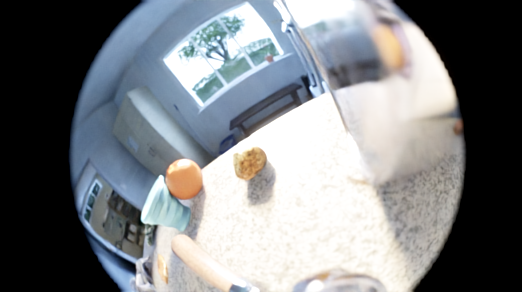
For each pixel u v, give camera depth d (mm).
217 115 1838
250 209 133
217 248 114
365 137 55
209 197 186
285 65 1549
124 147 1108
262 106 1588
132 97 810
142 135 1134
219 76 1501
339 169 110
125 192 898
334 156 122
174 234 168
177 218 152
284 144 177
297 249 82
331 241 73
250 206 136
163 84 1241
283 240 93
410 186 53
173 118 1609
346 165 108
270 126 231
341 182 101
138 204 1043
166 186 162
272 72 1593
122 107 759
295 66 1577
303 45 449
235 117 1886
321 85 592
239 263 92
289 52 1407
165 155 1438
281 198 124
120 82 736
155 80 1138
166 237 174
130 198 943
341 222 79
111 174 723
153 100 1232
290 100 1937
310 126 173
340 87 74
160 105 1374
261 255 91
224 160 238
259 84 1679
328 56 58
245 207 139
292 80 1722
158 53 877
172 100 1456
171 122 1532
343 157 115
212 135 2029
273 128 221
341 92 79
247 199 145
